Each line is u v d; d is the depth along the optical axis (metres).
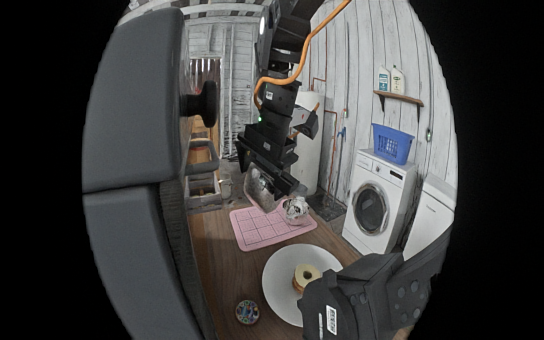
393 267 0.076
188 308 0.077
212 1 2.303
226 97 3.840
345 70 2.097
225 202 2.342
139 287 0.056
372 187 1.300
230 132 4.014
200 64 3.312
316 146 2.420
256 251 0.407
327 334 0.089
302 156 2.461
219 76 3.601
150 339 0.064
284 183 0.254
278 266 0.355
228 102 3.895
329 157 2.659
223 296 0.285
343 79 2.160
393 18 1.107
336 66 2.242
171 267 0.065
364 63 1.752
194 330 0.080
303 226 0.499
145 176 0.051
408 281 0.053
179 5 1.996
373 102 1.741
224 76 3.680
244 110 4.037
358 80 1.911
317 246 0.425
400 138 1.076
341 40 2.034
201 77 3.410
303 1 0.151
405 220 1.389
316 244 0.432
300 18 0.180
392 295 0.063
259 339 0.215
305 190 2.278
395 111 1.448
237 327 0.231
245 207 0.585
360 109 1.959
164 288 0.064
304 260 0.373
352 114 2.104
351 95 2.070
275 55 0.231
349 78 2.050
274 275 0.332
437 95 0.824
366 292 0.071
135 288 0.054
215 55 3.352
